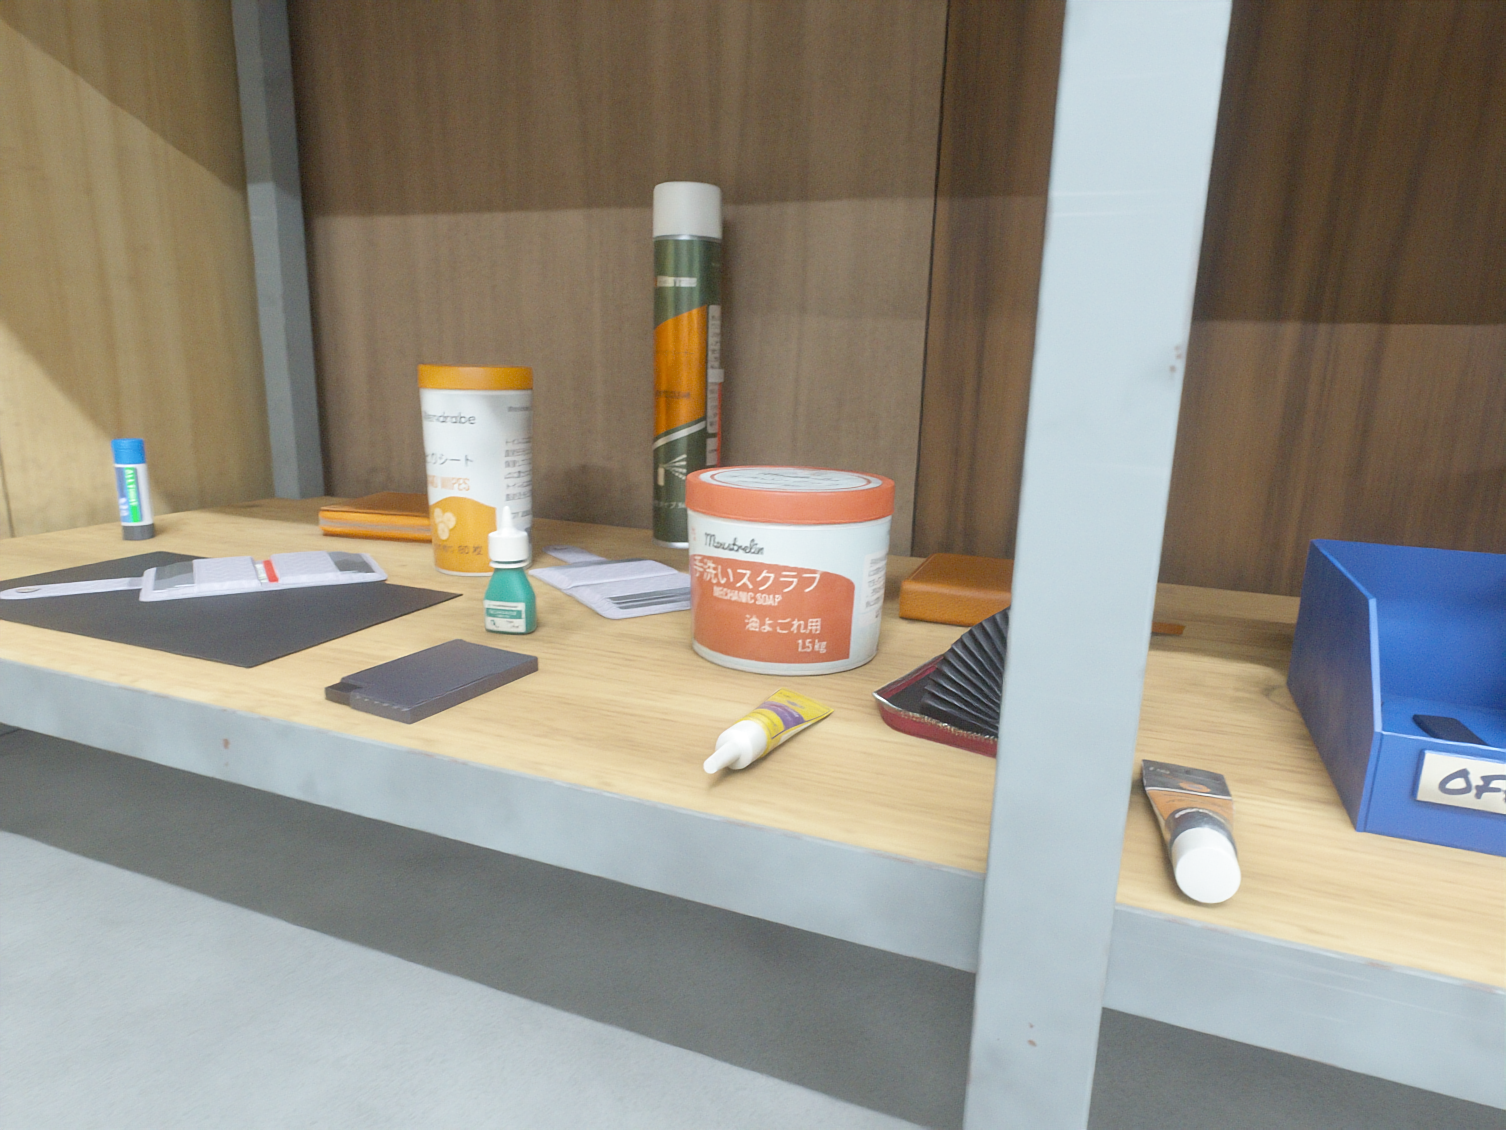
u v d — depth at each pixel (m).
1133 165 0.249
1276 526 0.809
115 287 0.977
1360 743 0.399
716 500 0.548
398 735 0.461
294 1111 0.484
